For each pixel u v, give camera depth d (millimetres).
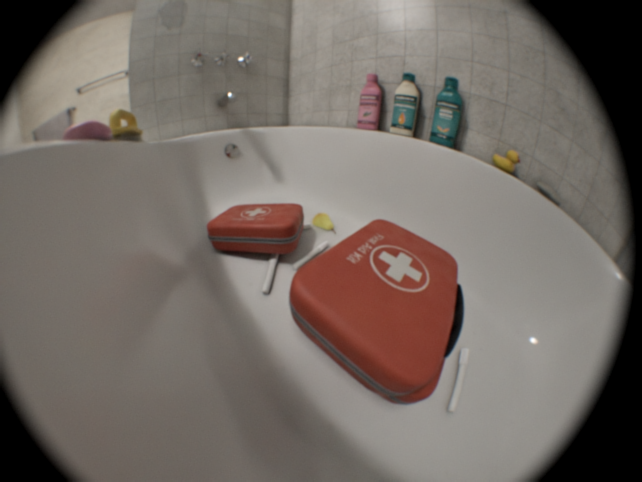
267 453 77
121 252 88
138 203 156
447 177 317
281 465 69
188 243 379
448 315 127
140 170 188
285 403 171
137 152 182
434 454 74
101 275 55
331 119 592
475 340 216
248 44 405
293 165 740
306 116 684
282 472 60
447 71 195
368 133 448
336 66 433
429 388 123
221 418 82
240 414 107
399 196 449
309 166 692
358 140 485
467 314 272
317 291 154
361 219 567
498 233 241
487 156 238
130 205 129
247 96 586
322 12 279
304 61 511
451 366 190
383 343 112
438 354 97
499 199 220
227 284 346
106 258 66
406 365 95
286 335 267
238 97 565
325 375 212
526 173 157
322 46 407
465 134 262
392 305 142
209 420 69
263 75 555
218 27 274
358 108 480
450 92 209
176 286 187
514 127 136
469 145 268
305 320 160
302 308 155
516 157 152
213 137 553
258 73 536
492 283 263
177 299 168
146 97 317
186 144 484
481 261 289
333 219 604
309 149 656
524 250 182
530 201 149
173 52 258
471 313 271
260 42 422
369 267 184
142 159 206
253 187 737
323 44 397
